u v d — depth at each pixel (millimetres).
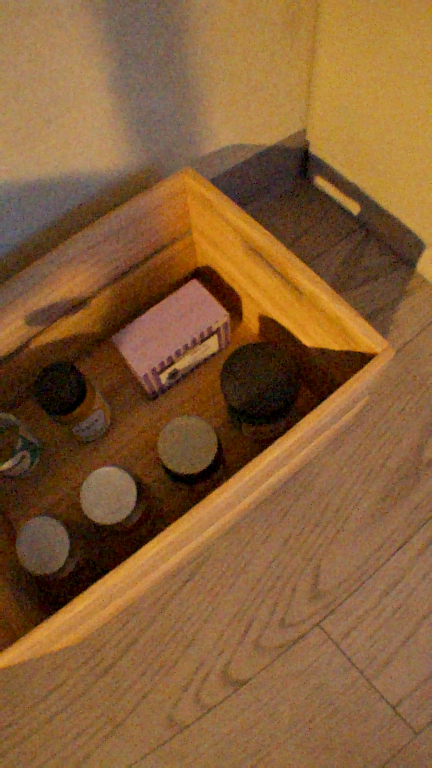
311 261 681
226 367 500
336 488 557
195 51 438
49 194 467
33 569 416
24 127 387
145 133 488
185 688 478
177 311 560
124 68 405
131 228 508
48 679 484
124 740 456
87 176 483
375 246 688
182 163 562
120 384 613
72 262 486
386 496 550
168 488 560
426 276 656
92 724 463
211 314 556
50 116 396
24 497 562
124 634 503
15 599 413
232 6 416
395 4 397
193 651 494
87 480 445
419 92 457
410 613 496
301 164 720
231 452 573
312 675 477
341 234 698
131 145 489
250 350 506
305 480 563
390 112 511
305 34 506
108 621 510
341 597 509
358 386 398
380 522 539
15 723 463
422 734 441
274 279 494
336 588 513
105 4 339
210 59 458
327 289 428
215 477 520
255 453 571
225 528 532
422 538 528
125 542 538
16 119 375
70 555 423
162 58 422
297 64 541
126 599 461
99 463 575
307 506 551
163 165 544
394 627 492
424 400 593
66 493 562
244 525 546
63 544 424
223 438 580
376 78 491
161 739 456
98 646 499
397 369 611
